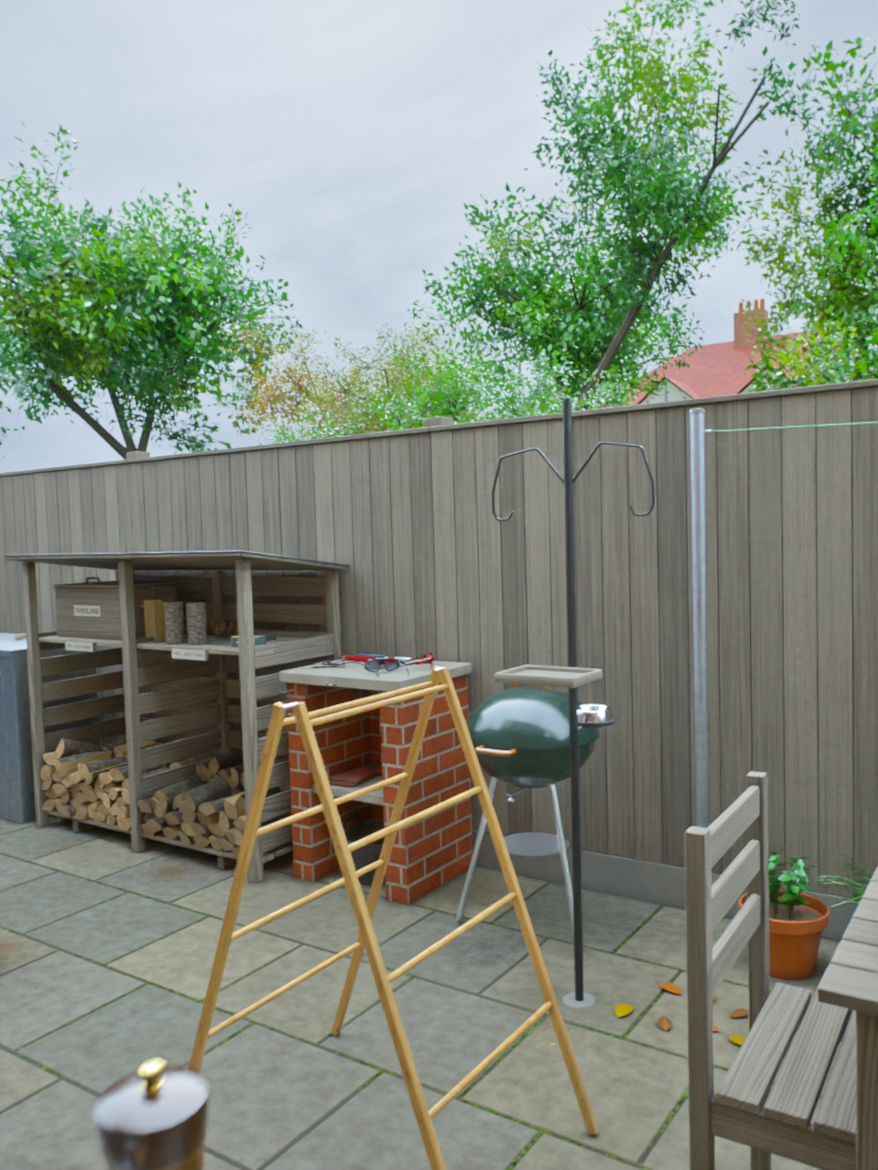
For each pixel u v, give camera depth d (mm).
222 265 18255
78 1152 2139
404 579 4014
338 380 6784
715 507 3243
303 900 2208
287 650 3911
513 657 3735
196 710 4469
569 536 2670
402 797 2412
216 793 4063
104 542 5145
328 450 4206
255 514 4487
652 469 3362
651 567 3388
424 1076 2397
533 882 3694
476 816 3882
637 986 2833
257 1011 2753
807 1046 1674
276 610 4378
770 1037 1707
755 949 1897
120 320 15122
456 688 3754
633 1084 2337
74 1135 2201
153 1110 470
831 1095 1529
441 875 3674
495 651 3779
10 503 5625
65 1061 2516
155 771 4344
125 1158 461
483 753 3067
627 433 3412
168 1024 2693
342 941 3208
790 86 16000
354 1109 2269
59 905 3603
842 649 3040
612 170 16793
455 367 4972
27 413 17532
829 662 3065
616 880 3540
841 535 3020
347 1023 2670
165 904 3582
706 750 3047
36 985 2956
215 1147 2142
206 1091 490
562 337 19324
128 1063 2498
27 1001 2854
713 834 1598
